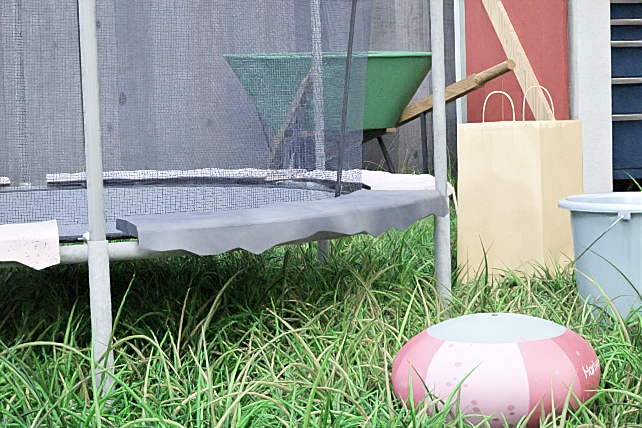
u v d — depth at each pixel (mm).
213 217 1862
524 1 4393
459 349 1671
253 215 1889
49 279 2952
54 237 1743
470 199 2794
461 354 1663
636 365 1837
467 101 4776
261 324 1933
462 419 1516
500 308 2240
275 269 2900
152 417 1546
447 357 1668
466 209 2802
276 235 1867
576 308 2293
